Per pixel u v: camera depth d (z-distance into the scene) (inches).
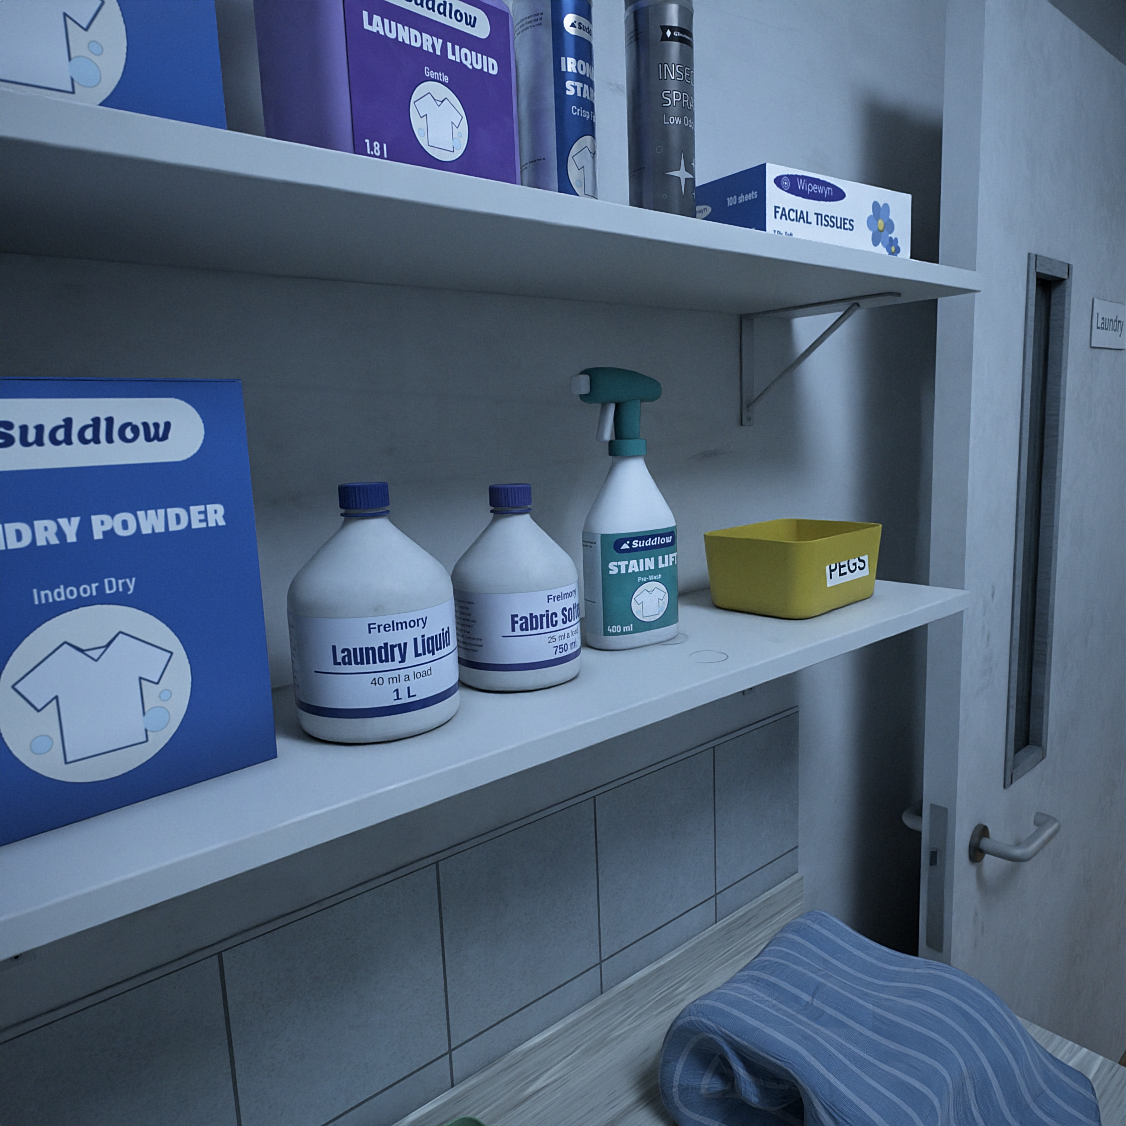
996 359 41.48
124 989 24.62
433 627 21.92
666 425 37.26
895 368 49.22
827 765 48.59
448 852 31.65
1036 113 42.00
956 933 44.77
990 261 39.98
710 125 37.24
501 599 24.74
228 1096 27.03
